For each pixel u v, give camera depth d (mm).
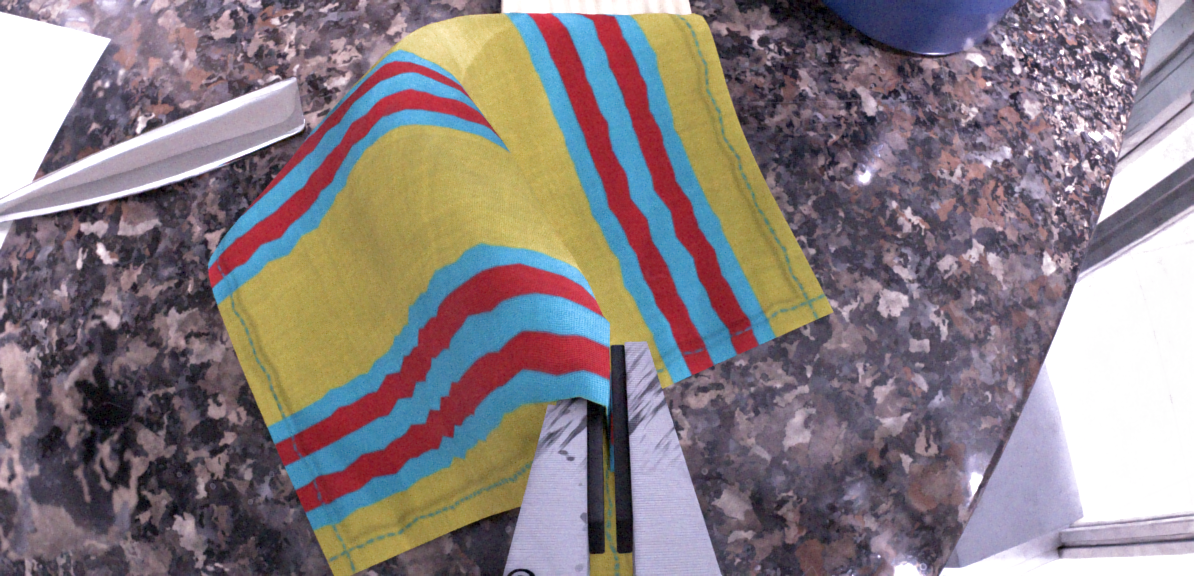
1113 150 236
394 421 191
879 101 234
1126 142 402
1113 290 1209
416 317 158
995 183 229
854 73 236
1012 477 866
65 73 226
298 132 218
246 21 232
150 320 206
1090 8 253
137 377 201
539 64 205
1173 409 1157
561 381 112
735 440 205
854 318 215
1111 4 255
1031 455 874
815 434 207
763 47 237
